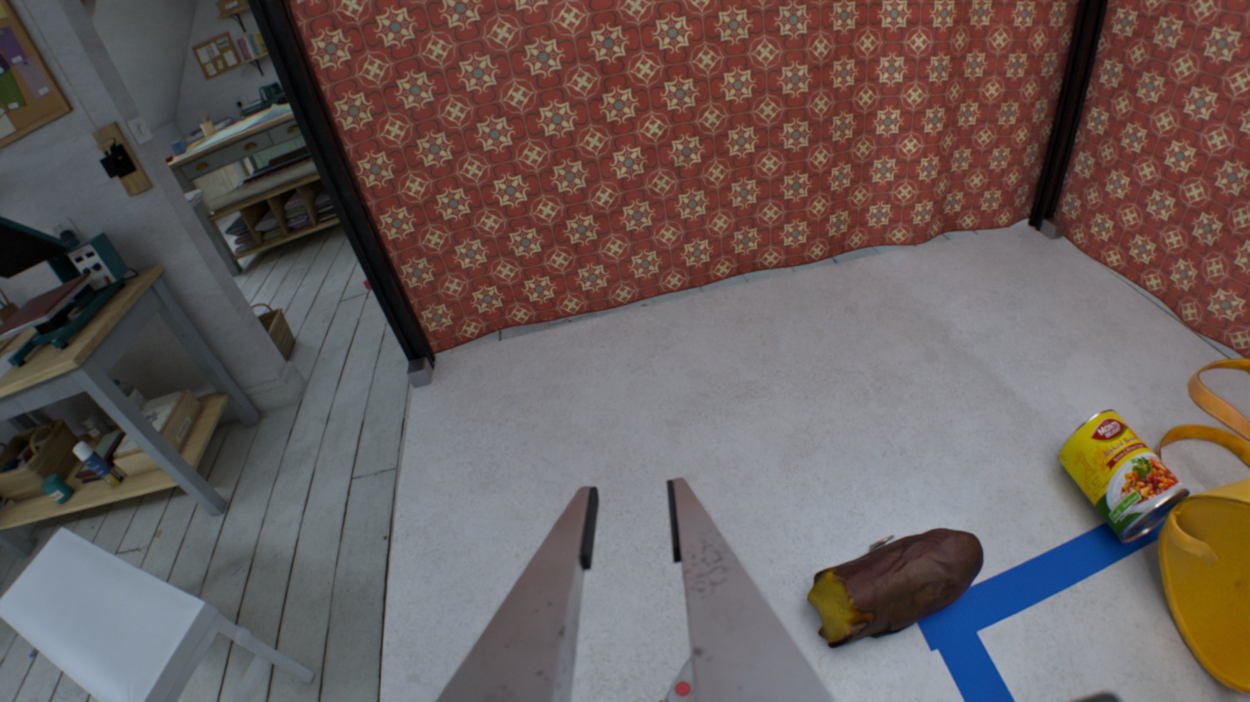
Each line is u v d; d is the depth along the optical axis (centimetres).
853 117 64.5
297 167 303.2
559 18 50.7
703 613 9.8
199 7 372.6
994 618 36.0
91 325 125.1
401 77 51.7
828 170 68.4
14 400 114.4
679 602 42.9
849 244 77.8
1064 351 56.0
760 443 54.4
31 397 115.6
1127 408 47.7
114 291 139.2
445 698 8.1
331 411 196.8
